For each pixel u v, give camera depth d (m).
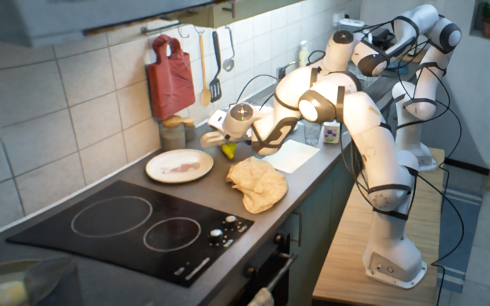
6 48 1.198
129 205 1.430
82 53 1.357
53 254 1.246
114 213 1.390
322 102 1.295
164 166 1.632
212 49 1.897
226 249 1.329
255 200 1.508
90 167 1.476
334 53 1.558
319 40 2.841
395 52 1.649
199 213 1.444
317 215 1.941
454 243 2.852
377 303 1.392
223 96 2.046
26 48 1.230
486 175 3.642
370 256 1.474
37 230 1.306
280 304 1.723
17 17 0.768
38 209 1.370
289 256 1.590
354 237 1.635
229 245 1.343
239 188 1.576
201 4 1.142
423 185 1.993
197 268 1.250
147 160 1.658
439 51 1.907
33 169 1.323
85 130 1.426
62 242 1.274
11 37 0.788
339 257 1.537
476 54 3.289
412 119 2.016
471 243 2.880
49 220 1.340
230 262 1.294
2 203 1.290
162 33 1.619
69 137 1.386
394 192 1.301
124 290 1.166
